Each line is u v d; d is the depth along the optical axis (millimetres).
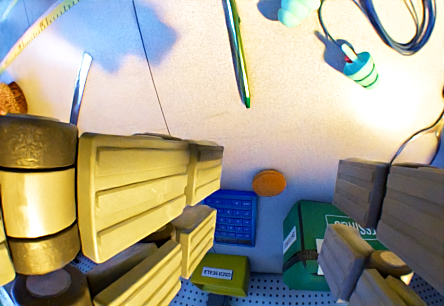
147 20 153
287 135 200
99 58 185
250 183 254
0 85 189
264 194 244
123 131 246
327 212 219
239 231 317
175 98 201
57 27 163
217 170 71
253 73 169
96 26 161
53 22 159
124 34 164
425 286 276
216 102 194
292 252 195
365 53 122
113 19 155
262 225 311
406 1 88
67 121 261
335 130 183
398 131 162
